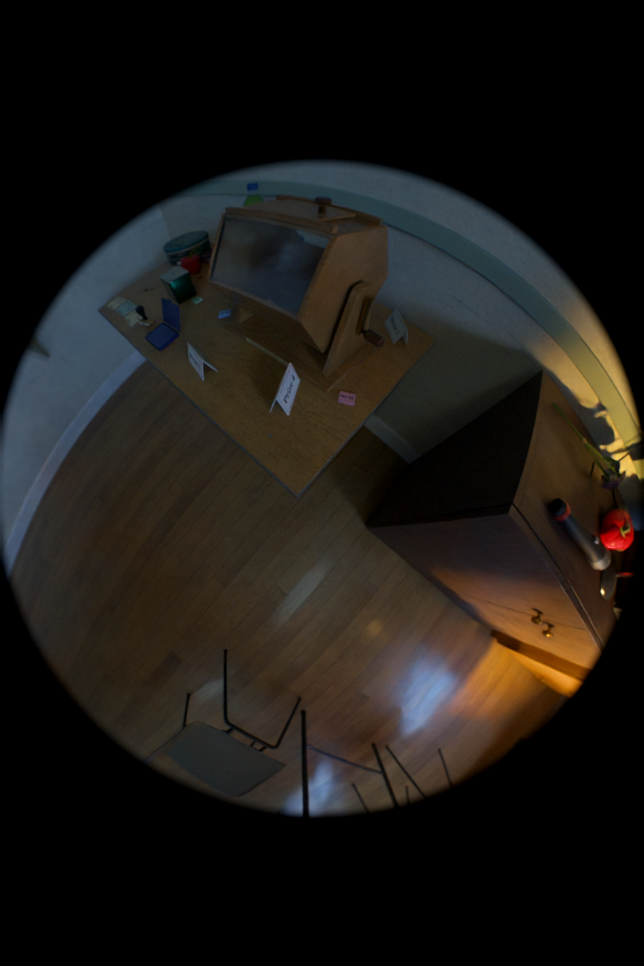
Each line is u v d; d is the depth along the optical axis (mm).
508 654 978
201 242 488
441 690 919
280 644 942
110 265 540
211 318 470
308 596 1004
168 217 521
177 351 441
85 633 798
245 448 403
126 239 492
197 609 940
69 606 816
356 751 800
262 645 933
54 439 875
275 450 406
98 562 916
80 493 981
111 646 814
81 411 976
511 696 900
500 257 231
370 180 223
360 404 440
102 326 764
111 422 1094
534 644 523
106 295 651
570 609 242
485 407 587
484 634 1006
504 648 896
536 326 290
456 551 482
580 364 252
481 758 758
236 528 1042
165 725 733
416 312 502
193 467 1084
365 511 1108
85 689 686
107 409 1110
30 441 702
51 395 714
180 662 861
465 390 601
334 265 210
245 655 912
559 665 491
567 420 293
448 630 1005
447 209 210
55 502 941
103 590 886
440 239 274
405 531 649
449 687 924
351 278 256
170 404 1147
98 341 806
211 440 1120
